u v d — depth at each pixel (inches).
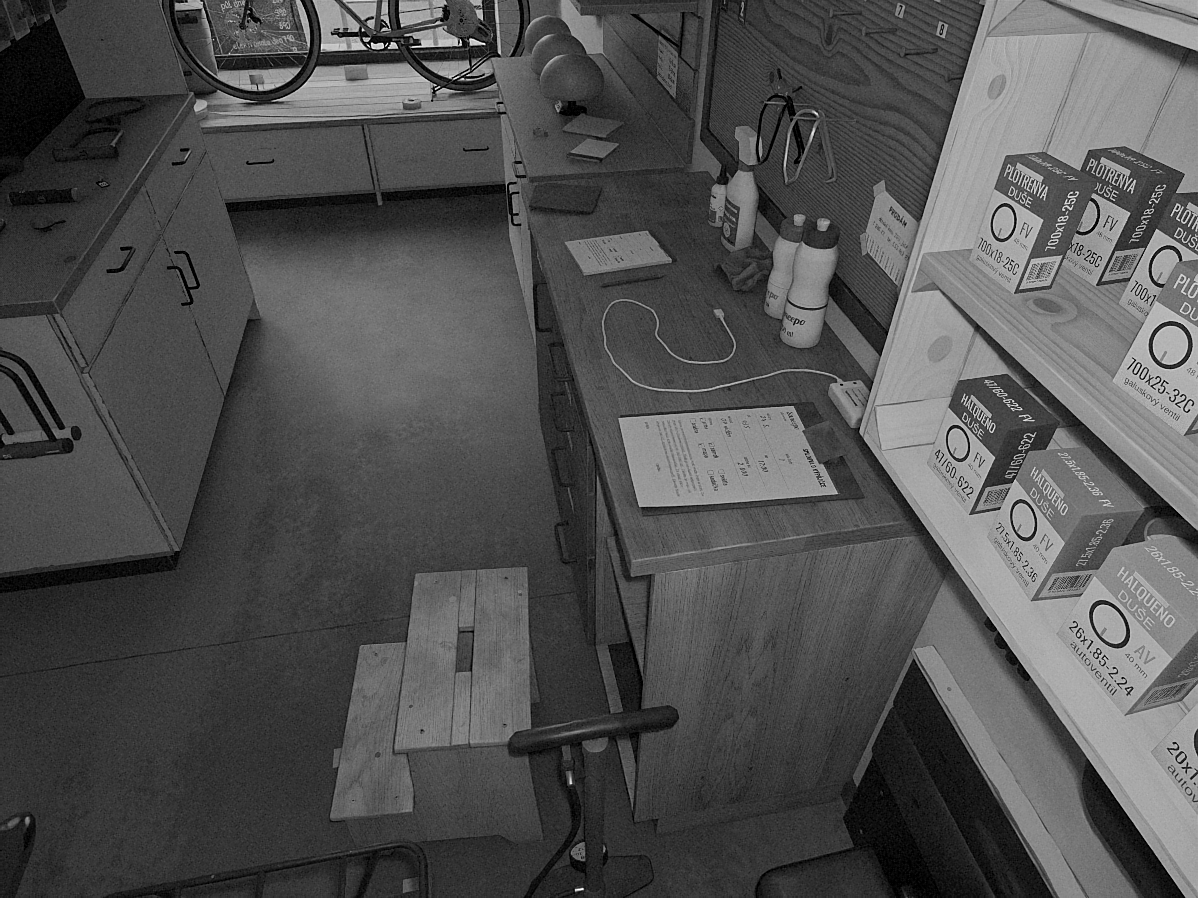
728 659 48.40
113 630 79.12
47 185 79.03
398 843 34.80
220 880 33.68
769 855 62.98
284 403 108.19
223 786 66.95
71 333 65.06
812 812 65.64
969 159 25.16
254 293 131.32
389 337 121.25
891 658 52.24
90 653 77.02
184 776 67.59
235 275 114.13
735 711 52.85
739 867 62.26
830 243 50.72
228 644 77.95
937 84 40.94
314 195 155.17
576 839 63.81
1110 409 20.30
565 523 78.25
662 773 56.74
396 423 105.01
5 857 26.99
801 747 58.36
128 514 77.57
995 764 43.27
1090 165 24.74
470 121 151.06
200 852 62.81
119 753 69.14
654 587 42.24
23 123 84.91
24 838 27.50
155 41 98.07
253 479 96.38
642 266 64.98
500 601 59.83
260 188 151.64
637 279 62.85
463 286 133.70
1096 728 22.24
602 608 69.81
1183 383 19.24
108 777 67.47
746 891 60.91
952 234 26.91
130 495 76.12
